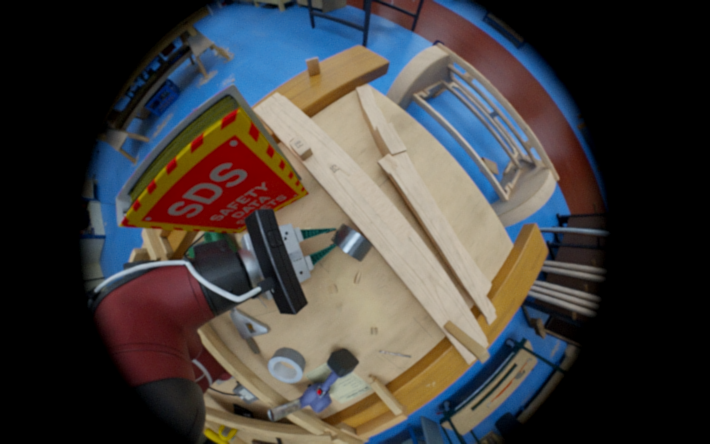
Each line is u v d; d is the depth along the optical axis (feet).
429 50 1.866
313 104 1.253
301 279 0.798
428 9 3.848
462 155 3.429
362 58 1.261
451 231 1.188
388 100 1.401
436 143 1.381
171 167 0.351
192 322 0.343
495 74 3.621
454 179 1.366
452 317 1.077
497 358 3.184
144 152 3.481
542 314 3.225
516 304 1.152
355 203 1.112
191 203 0.578
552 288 2.322
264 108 1.190
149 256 1.054
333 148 1.129
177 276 0.350
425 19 3.766
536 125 3.530
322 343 1.306
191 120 0.367
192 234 1.286
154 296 0.262
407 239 1.103
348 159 1.125
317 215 1.352
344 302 1.323
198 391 0.174
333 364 1.061
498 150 3.448
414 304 1.321
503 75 3.633
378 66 1.260
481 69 3.616
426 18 3.775
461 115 3.486
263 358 1.295
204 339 0.938
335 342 1.307
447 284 1.089
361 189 1.114
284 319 1.315
